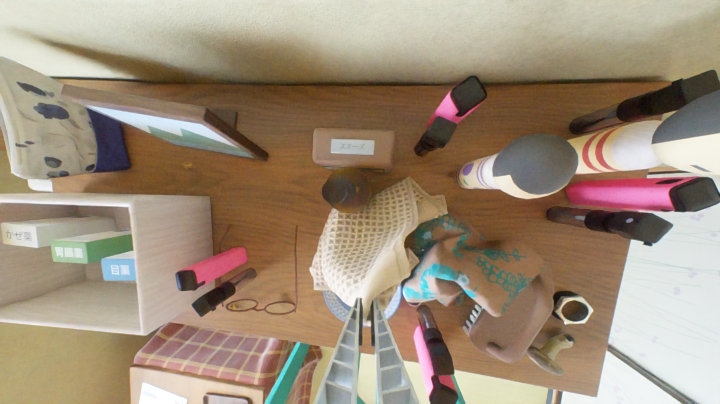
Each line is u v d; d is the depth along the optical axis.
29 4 0.212
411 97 0.294
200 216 0.335
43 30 0.250
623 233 0.200
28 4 0.212
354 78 0.296
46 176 0.284
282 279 0.352
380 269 0.139
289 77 0.306
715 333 0.755
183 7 0.196
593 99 0.266
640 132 0.160
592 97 0.266
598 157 0.182
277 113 0.322
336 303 0.328
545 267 0.265
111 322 0.280
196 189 0.356
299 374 1.412
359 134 0.239
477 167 0.229
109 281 0.393
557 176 0.151
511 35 0.202
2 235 0.301
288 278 0.350
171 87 0.341
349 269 0.193
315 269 0.319
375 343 0.110
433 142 0.212
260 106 0.325
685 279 0.829
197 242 0.331
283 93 0.318
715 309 0.758
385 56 0.243
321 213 0.330
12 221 0.321
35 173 0.276
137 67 0.315
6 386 0.993
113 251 0.313
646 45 0.209
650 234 0.188
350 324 0.127
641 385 0.908
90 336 1.251
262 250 0.351
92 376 1.280
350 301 0.168
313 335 0.355
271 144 0.329
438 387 0.229
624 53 0.221
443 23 0.192
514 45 0.215
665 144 0.137
